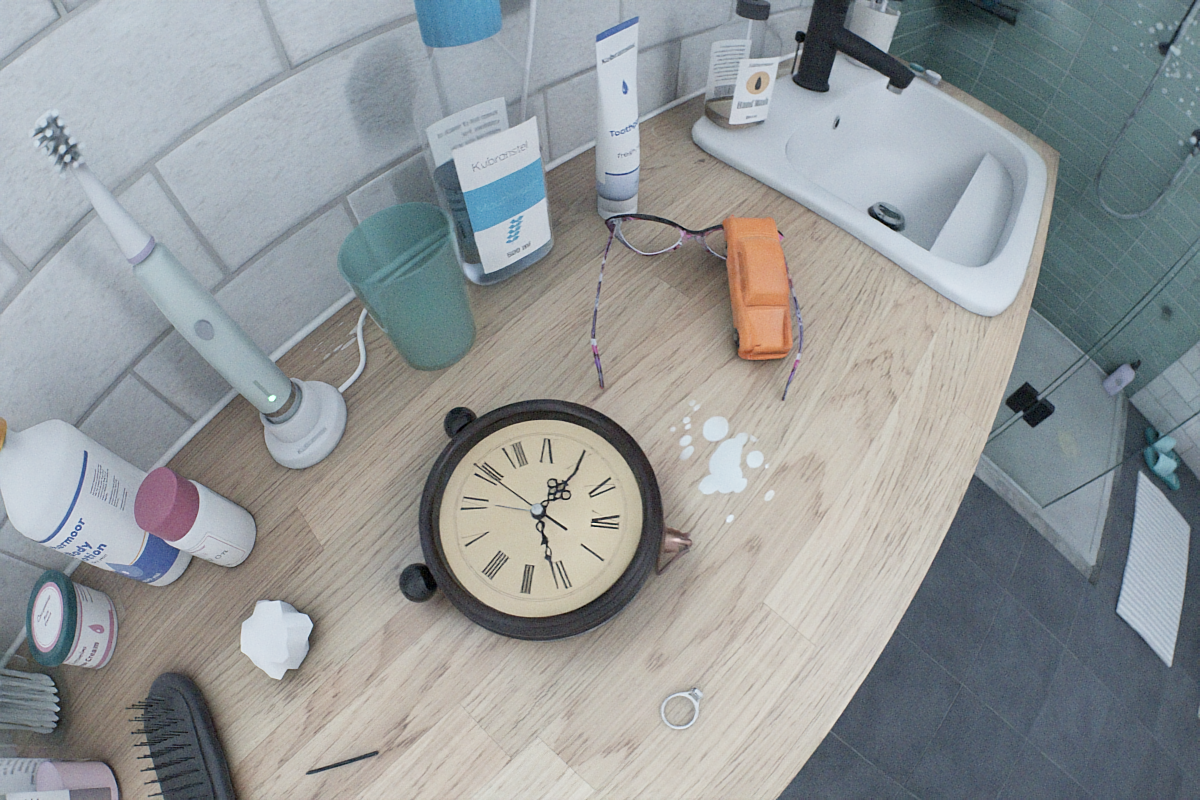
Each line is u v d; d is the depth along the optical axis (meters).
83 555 0.173
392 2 0.227
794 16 0.554
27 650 0.198
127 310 0.213
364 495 0.283
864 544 0.268
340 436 0.300
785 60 0.608
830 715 0.222
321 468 0.291
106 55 0.119
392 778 0.204
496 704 0.228
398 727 0.218
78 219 0.156
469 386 0.321
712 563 0.265
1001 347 0.343
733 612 0.252
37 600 0.179
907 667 0.962
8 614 0.187
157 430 0.274
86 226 0.163
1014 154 0.533
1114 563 1.031
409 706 0.225
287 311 0.323
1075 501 1.137
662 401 0.315
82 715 0.186
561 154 0.444
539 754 0.216
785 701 0.227
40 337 0.164
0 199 0.108
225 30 0.164
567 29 0.341
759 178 0.433
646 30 0.401
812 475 0.290
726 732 0.221
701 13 0.432
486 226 0.314
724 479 0.289
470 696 0.229
